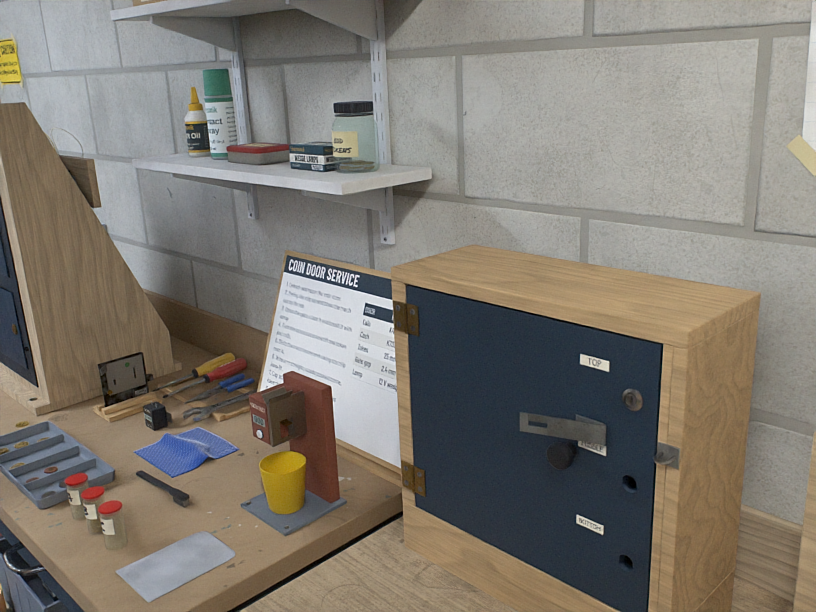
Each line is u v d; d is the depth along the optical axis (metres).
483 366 0.907
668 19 0.918
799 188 0.857
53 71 2.231
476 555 0.997
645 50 0.948
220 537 1.147
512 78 1.097
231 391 1.642
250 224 1.677
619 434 0.791
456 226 1.241
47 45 2.219
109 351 1.678
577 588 0.883
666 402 0.742
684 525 0.782
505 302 0.858
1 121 1.448
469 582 1.020
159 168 1.488
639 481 0.787
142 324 1.720
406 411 1.029
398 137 1.288
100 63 2.006
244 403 1.609
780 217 0.879
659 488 0.771
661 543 0.786
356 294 1.391
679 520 0.771
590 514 0.843
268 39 1.476
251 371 1.780
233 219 1.724
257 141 1.584
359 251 1.434
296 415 1.188
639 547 0.807
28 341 1.603
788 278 0.890
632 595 0.829
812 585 0.745
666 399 0.742
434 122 1.223
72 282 1.595
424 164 1.260
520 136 1.111
